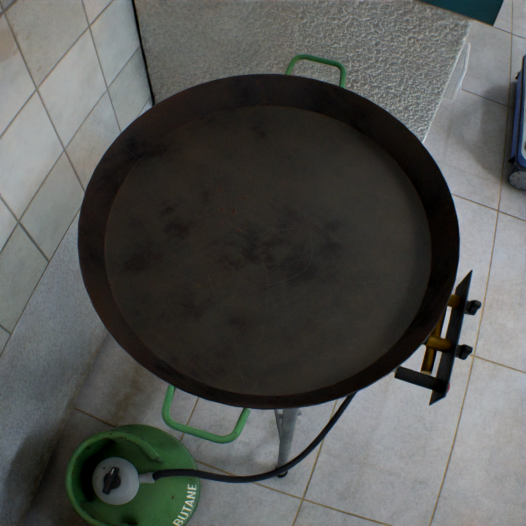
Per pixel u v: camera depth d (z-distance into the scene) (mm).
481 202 1549
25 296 867
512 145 1579
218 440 486
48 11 653
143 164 696
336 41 807
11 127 679
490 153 1640
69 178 893
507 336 1354
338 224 661
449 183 1576
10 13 579
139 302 607
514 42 1929
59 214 900
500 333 1358
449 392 1283
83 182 948
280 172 694
